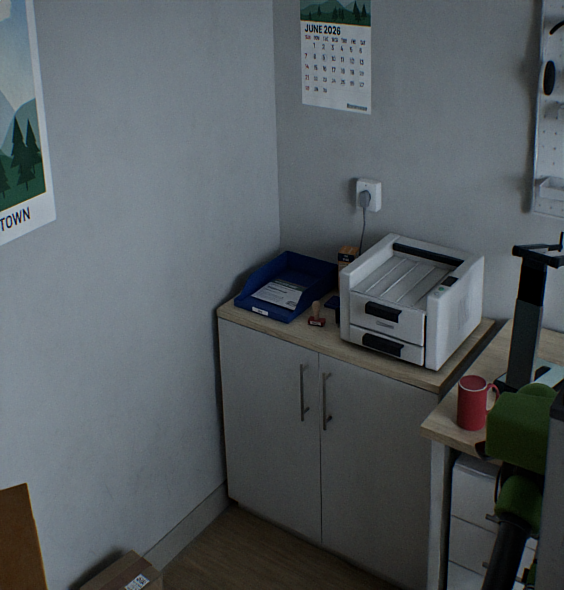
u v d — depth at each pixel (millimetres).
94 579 2629
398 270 2800
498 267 2802
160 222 2763
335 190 3123
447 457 2350
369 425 2735
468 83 2688
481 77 2655
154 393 2874
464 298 2669
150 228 2728
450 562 2401
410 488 2702
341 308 2737
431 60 2745
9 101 2193
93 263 2544
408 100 2837
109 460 2739
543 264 2259
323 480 2930
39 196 2329
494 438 1669
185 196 2845
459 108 2731
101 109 2470
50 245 2394
